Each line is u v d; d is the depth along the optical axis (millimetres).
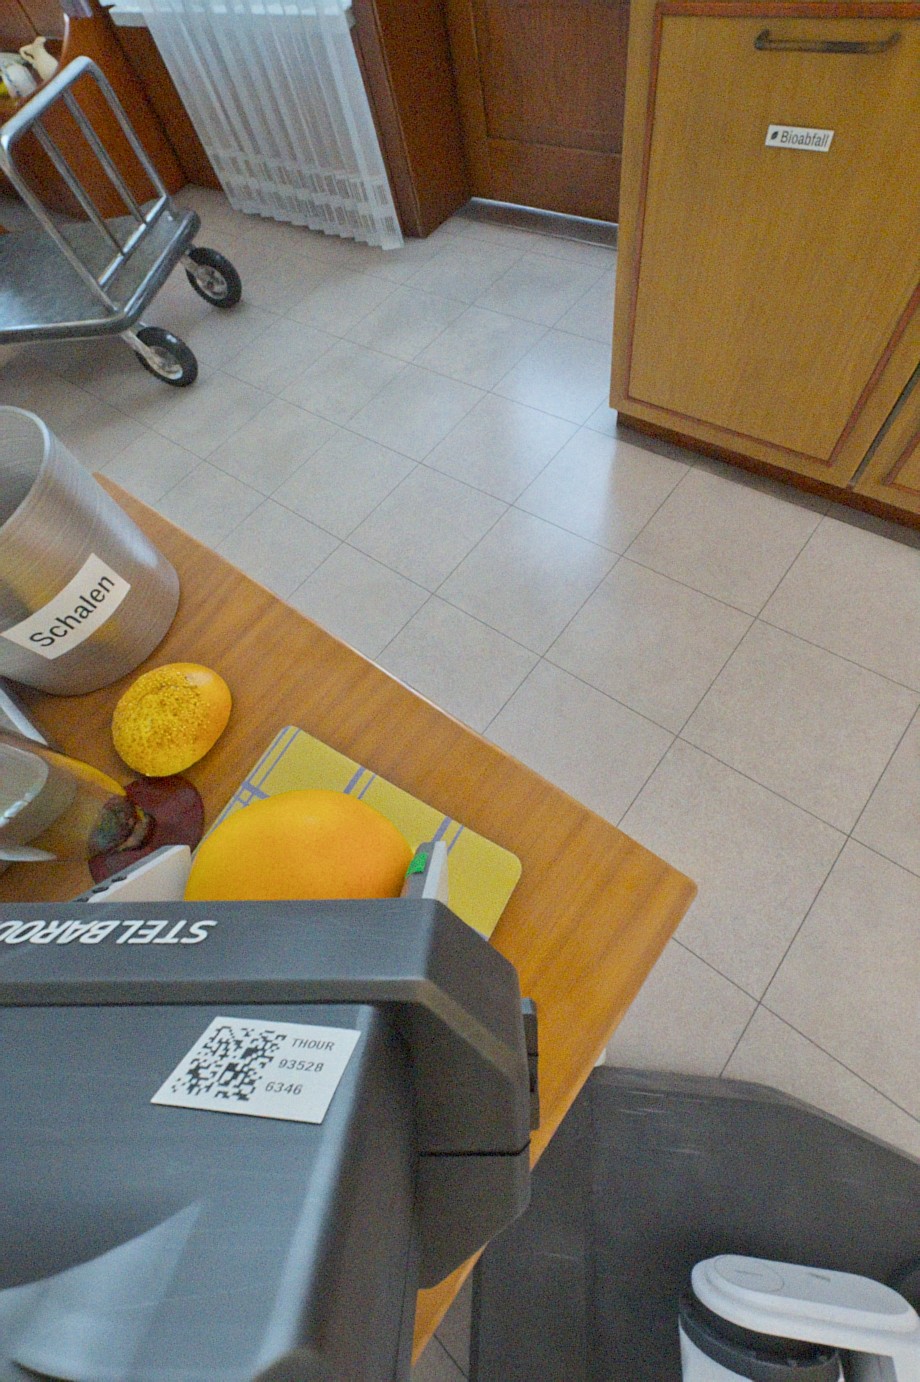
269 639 385
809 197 837
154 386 2007
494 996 91
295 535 1545
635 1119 723
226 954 88
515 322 1792
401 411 1698
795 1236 650
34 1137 61
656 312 1124
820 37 709
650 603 1249
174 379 1931
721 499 1340
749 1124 701
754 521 1295
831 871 954
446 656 1283
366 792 311
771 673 1127
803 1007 879
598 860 283
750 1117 704
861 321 917
